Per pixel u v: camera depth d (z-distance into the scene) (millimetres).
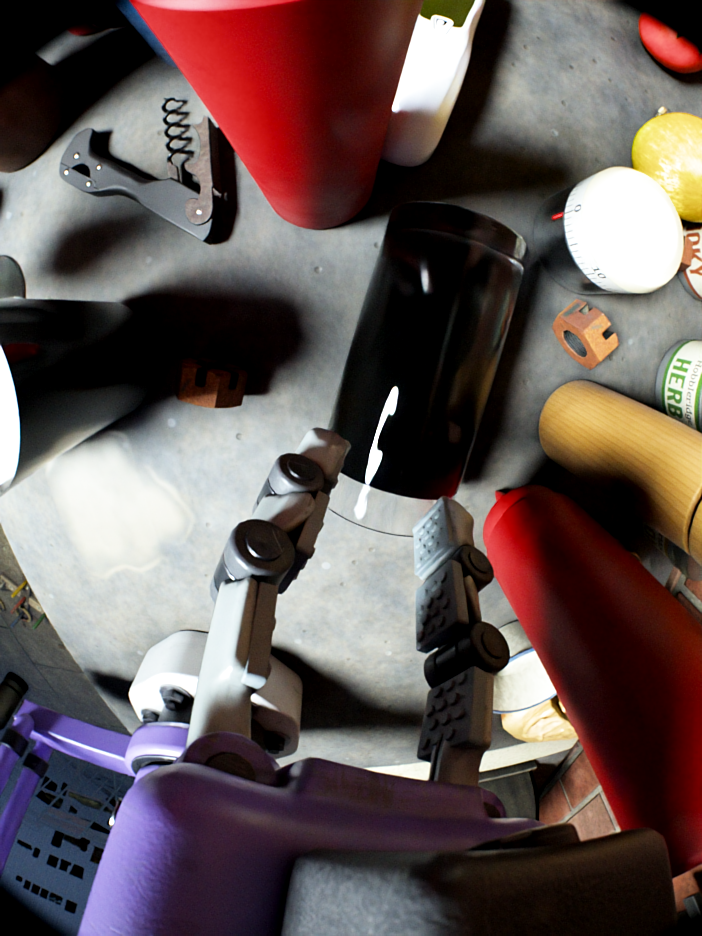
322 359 189
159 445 201
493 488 228
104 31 81
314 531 77
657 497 119
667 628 81
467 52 94
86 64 91
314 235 162
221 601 60
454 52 92
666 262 117
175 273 163
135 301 166
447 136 141
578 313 162
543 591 124
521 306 182
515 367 197
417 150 130
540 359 195
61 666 1562
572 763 443
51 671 1587
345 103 55
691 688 63
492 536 170
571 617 107
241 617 54
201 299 170
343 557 241
